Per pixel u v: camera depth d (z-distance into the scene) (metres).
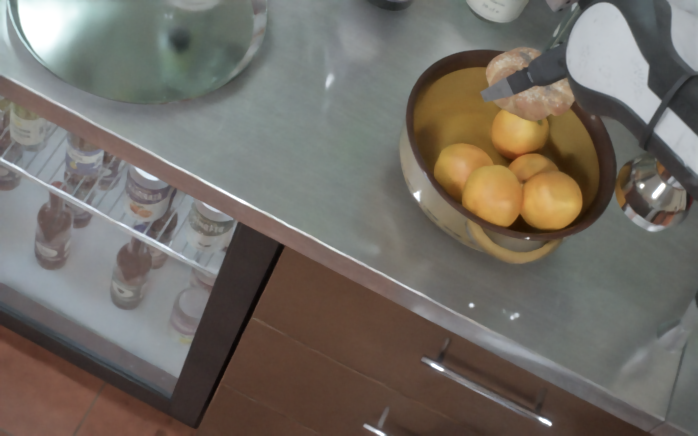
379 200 1.188
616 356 1.171
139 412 1.921
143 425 1.910
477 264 1.181
